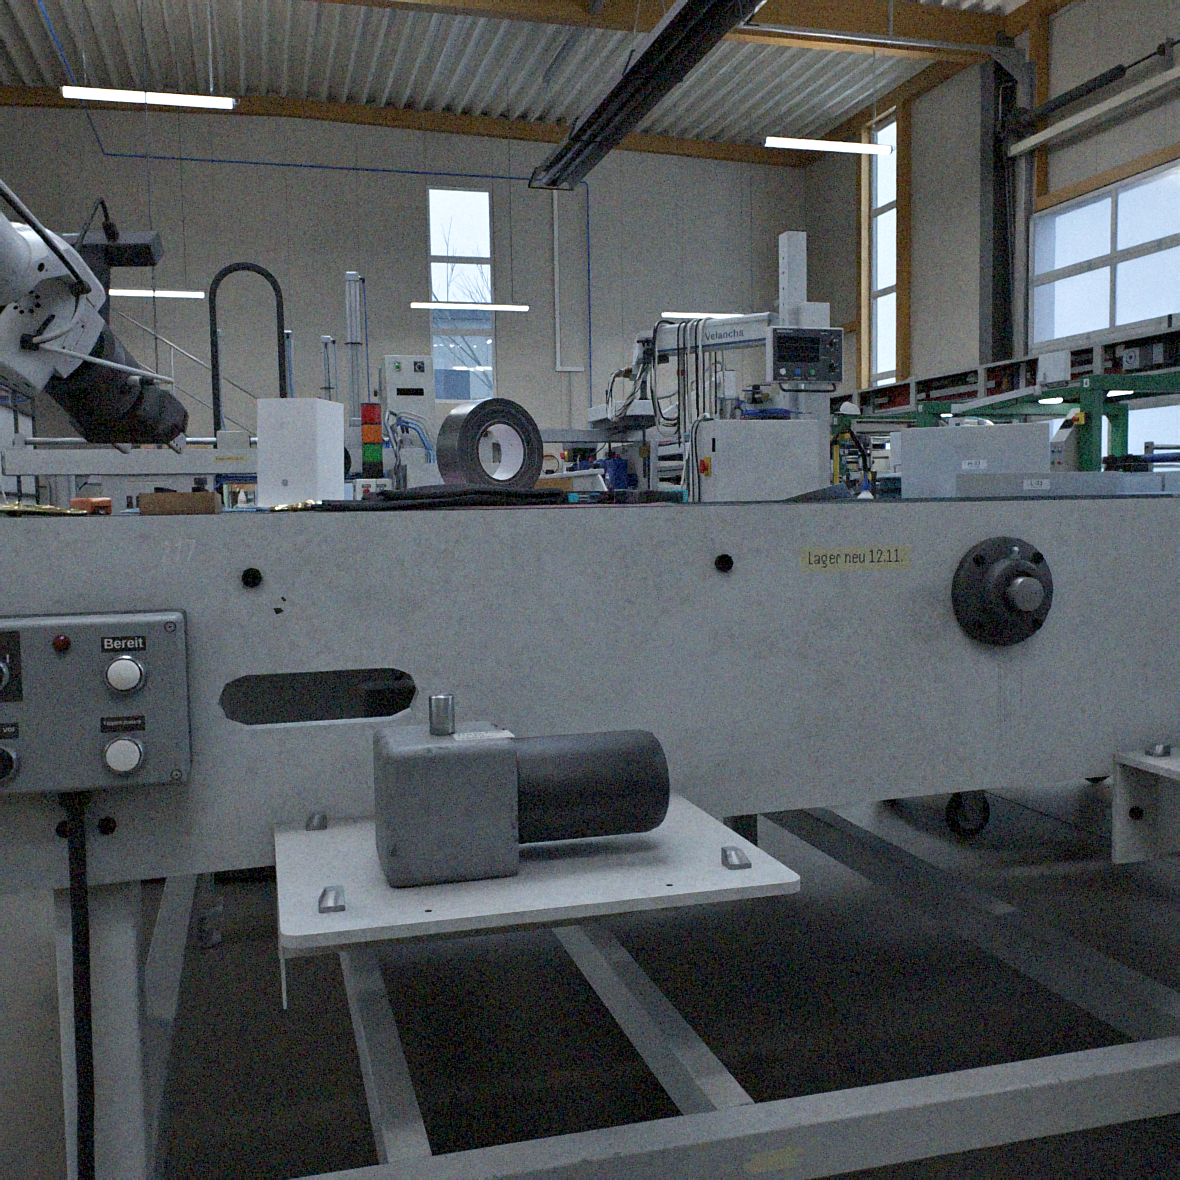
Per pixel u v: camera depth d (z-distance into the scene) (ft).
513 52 49.880
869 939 7.661
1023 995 6.761
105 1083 3.175
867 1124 3.830
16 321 3.598
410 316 58.289
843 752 3.627
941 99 50.804
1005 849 9.572
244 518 3.113
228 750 3.140
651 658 3.441
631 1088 5.760
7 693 2.774
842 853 7.064
